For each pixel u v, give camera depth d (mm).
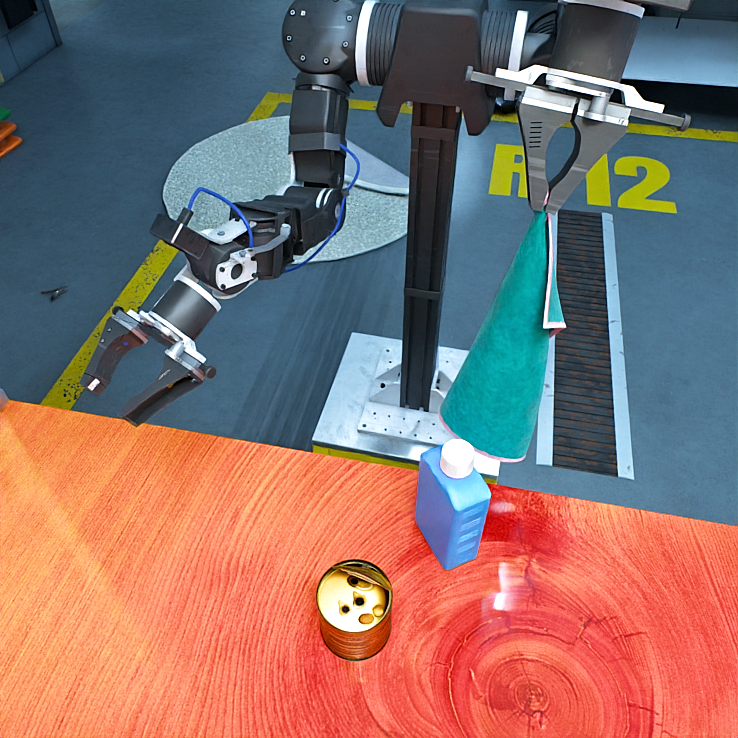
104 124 3246
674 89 3457
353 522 791
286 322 2227
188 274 743
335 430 1304
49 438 884
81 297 2329
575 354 2101
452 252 2490
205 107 3365
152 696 657
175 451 867
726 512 1704
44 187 2843
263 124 3201
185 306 697
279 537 778
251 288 2354
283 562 756
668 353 2107
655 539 771
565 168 545
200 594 730
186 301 698
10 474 844
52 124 3252
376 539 775
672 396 1980
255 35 4048
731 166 2907
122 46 3946
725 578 737
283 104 3380
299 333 2189
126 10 4382
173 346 671
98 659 683
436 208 994
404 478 834
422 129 899
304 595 728
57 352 2138
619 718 639
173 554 764
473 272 2405
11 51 3602
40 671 675
